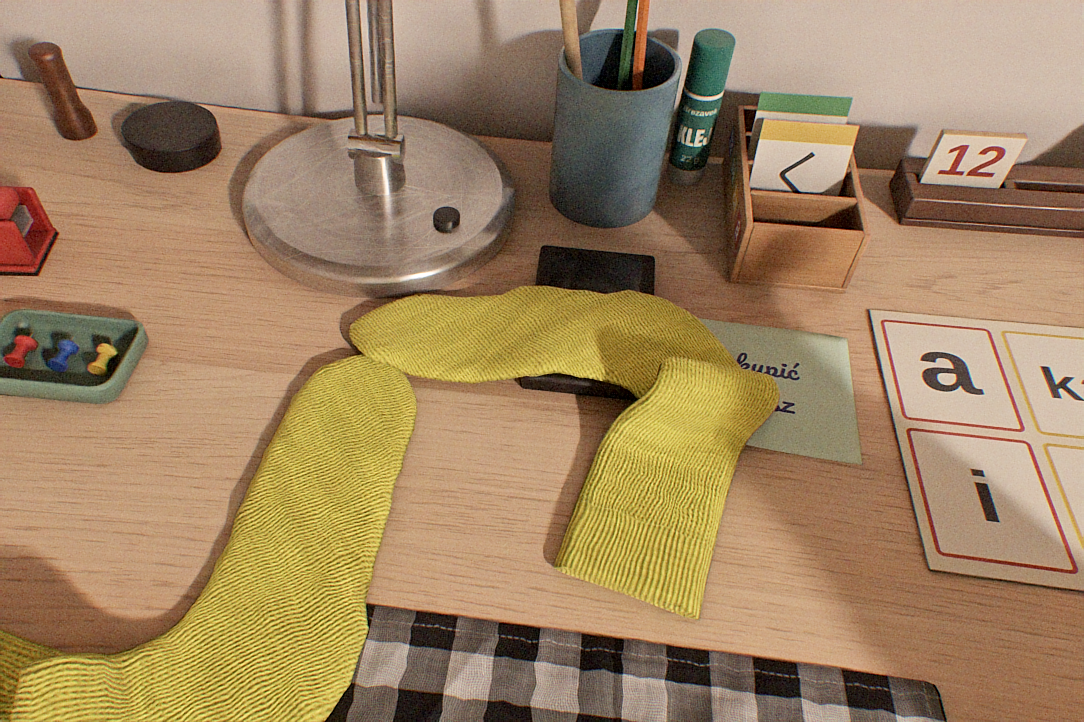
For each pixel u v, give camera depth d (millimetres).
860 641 390
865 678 379
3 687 357
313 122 633
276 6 603
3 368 468
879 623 396
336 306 512
